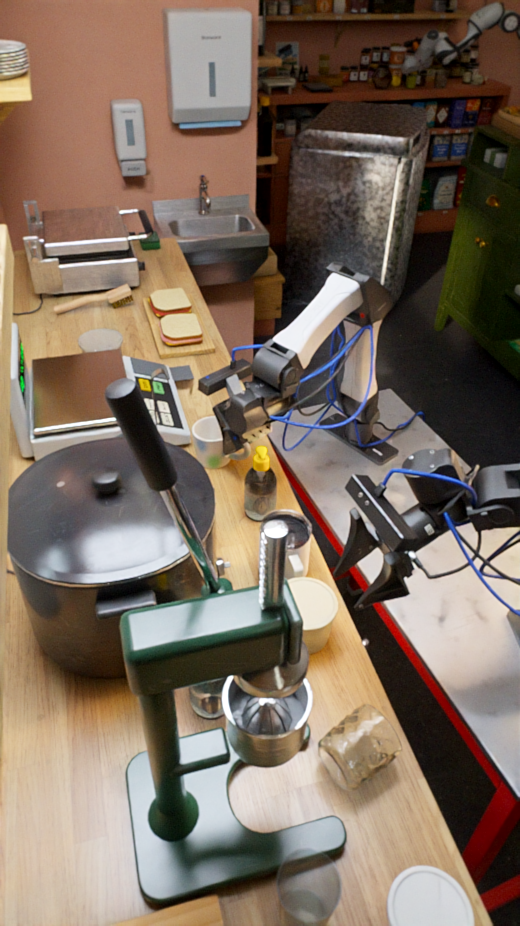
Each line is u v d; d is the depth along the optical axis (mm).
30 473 1023
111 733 963
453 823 1731
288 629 622
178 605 628
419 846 853
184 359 1766
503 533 1340
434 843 856
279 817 878
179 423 1473
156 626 609
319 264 3792
